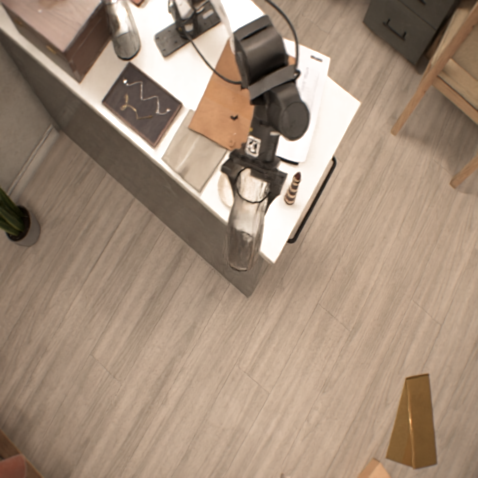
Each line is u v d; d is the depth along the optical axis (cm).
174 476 177.6
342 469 179.0
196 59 115.3
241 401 183.9
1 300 189.8
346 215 199.6
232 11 67.4
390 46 217.2
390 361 187.7
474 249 197.7
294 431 181.8
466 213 200.9
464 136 208.6
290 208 108.0
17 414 180.6
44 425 180.1
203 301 191.5
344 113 113.1
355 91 211.6
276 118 64.5
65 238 195.6
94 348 186.8
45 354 185.8
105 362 185.8
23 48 117.1
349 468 179.0
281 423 182.4
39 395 182.4
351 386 185.5
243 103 112.4
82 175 201.3
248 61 64.8
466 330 190.5
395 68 214.7
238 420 182.4
